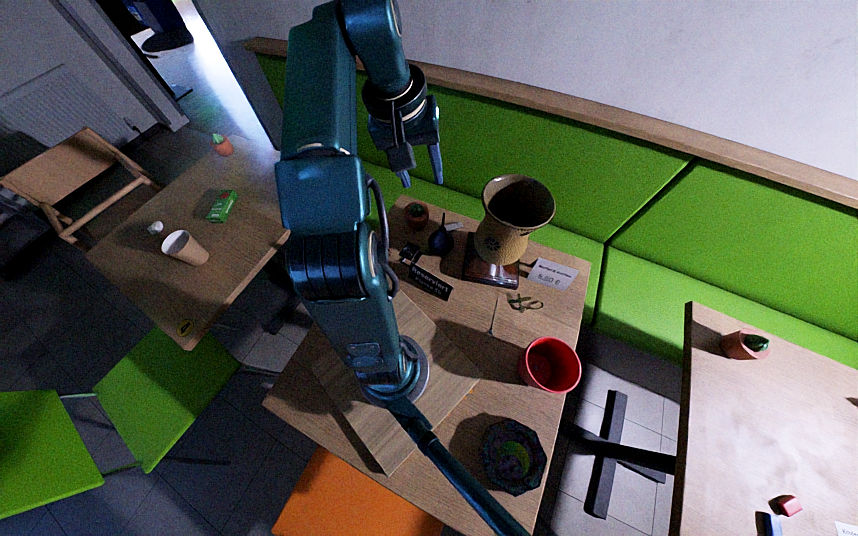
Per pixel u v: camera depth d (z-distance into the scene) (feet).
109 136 6.539
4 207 4.699
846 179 1.788
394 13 0.605
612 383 3.879
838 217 1.900
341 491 2.218
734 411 1.621
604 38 1.948
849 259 2.080
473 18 2.251
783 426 1.554
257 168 2.987
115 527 3.115
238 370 2.909
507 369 1.839
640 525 3.017
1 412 1.859
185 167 6.774
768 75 1.642
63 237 2.704
